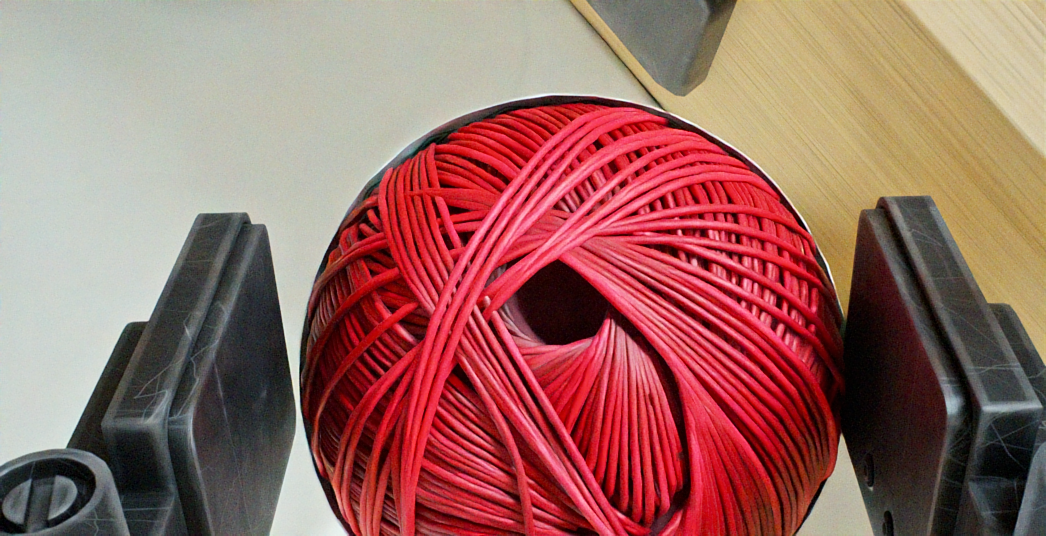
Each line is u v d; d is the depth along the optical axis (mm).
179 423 114
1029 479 105
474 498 133
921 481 120
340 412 141
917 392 121
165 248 399
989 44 214
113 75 406
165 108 404
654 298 131
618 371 129
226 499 125
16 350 396
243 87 404
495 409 130
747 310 133
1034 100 213
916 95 236
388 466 135
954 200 255
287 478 388
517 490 132
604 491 131
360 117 402
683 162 140
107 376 131
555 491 131
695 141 147
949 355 117
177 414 115
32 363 396
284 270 397
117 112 405
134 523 112
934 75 224
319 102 403
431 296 131
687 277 131
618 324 130
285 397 153
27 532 106
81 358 395
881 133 263
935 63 220
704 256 133
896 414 129
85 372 395
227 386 127
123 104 405
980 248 260
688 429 129
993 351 115
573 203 135
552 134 143
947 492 115
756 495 134
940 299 123
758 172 157
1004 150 221
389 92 403
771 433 133
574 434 130
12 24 410
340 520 156
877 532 138
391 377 132
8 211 402
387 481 138
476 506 133
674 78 330
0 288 399
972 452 111
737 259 135
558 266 137
